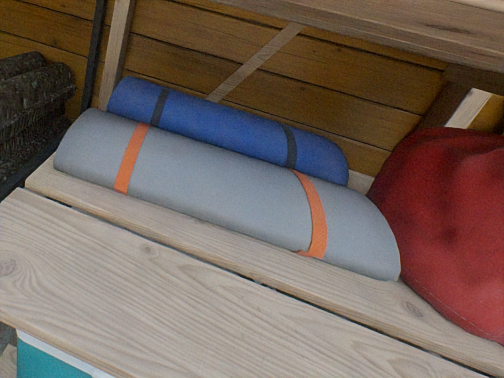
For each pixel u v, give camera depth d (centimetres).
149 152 29.6
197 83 58.3
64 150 28.7
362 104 51.6
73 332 18.6
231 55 54.8
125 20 52.9
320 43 50.2
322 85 52.4
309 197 28.4
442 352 24.5
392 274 25.1
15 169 44.2
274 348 20.7
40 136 53.3
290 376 19.3
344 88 51.6
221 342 20.2
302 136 43.9
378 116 51.6
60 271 22.2
